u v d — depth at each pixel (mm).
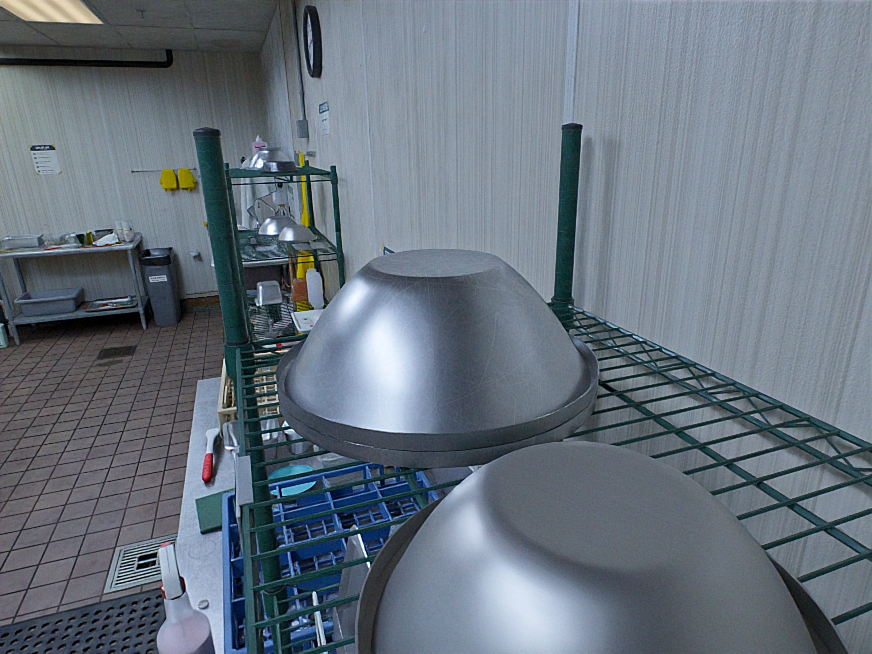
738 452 566
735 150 523
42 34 4669
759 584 192
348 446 399
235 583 1186
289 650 788
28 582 2428
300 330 2509
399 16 1402
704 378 596
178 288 6276
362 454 396
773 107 481
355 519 1387
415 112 1381
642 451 712
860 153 420
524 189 913
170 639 901
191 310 6343
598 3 680
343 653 551
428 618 202
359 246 2256
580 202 769
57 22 4238
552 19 776
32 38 4854
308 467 1596
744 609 181
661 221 626
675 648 169
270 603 746
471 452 385
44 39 4911
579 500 218
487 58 977
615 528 202
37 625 2192
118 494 3034
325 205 2975
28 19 4134
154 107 5679
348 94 2081
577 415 429
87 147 5583
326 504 1321
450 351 405
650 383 680
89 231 5439
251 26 4561
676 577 181
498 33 927
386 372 406
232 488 1530
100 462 3339
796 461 505
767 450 402
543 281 893
